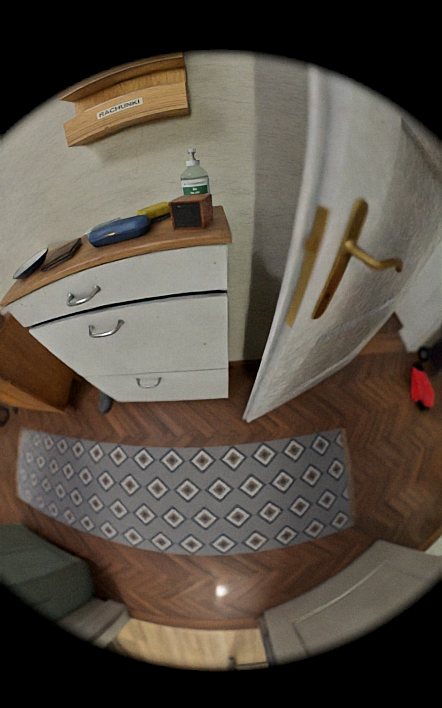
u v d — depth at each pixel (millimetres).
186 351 646
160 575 580
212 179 364
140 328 522
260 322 939
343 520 703
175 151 275
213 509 833
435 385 1061
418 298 1118
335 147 77
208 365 742
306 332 368
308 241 189
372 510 693
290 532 722
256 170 337
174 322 513
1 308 576
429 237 275
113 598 389
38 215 308
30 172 157
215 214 372
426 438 847
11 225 275
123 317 474
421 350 1181
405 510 604
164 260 341
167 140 241
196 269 369
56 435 1037
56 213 336
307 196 143
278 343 400
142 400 1095
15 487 737
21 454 908
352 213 142
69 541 613
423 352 1153
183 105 126
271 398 775
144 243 303
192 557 669
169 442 1046
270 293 770
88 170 257
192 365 735
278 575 565
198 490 894
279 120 183
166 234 317
